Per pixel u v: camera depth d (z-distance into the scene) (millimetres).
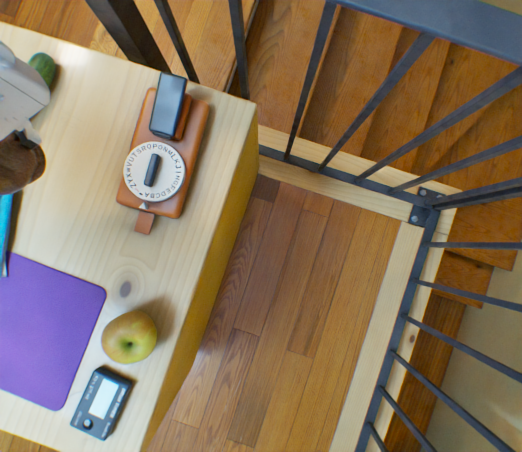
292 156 1230
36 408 629
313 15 1539
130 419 629
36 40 655
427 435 2817
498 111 2336
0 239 617
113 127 649
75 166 646
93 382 612
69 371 629
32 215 643
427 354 2866
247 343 1287
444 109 2133
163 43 1328
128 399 631
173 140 618
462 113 570
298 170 1307
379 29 1742
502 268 2496
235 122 650
